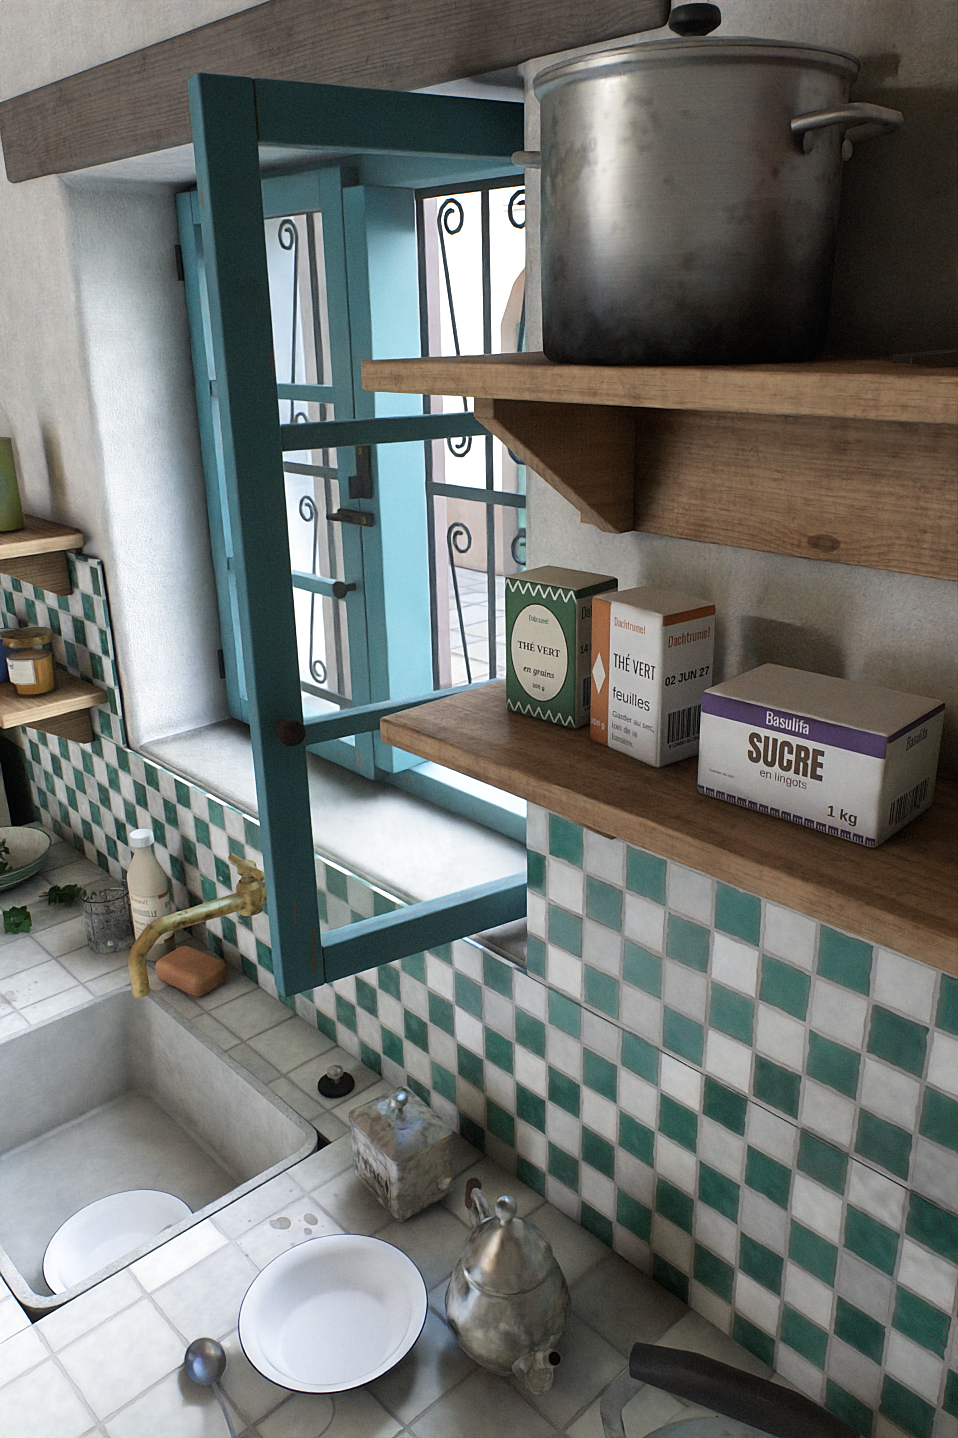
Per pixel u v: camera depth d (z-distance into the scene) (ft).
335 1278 3.752
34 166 5.080
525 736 2.821
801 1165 3.147
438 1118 4.074
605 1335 3.571
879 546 2.505
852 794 2.194
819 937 2.902
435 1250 3.908
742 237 2.015
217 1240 3.967
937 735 2.295
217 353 2.993
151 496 5.681
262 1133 4.760
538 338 3.153
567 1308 3.440
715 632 2.954
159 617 5.874
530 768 2.621
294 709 3.364
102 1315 3.676
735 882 2.205
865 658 2.651
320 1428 3.289
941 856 2.166
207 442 5.690
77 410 5.448
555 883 3.627
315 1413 3.334
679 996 3.337
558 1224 4.009
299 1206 4.112
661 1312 3.649
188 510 5.842
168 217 5.397
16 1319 3.667
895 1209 2.941
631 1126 3.652
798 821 2.298
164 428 5.641
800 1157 3.142
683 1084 3.420
